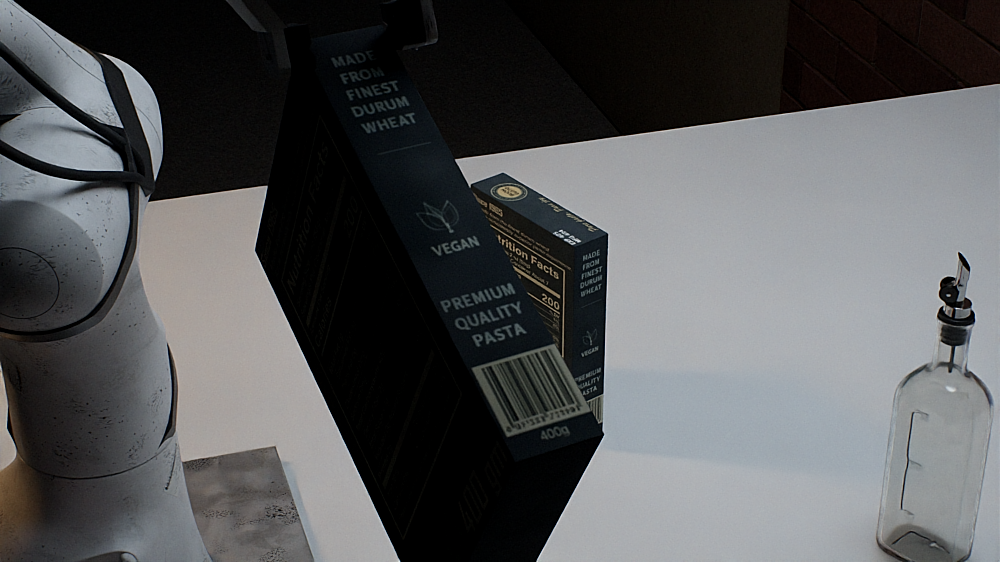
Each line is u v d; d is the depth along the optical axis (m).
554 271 1.455
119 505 1.241
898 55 2.556
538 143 3.632
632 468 1.492
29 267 1.057
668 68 3.416
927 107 2.087
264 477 1.459
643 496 1.459
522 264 1.489
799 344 1.654
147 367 1.210
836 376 1.608
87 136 1.126
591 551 1.400
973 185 1.921
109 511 1.240
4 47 1.092
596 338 1.483
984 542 1.408
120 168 1.131
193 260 1.788
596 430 0.614
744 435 1.531
